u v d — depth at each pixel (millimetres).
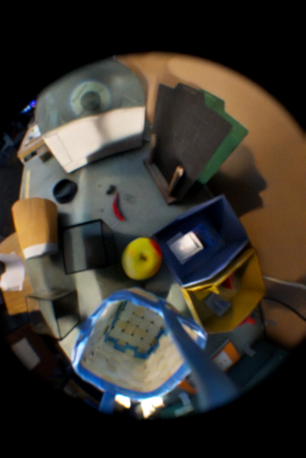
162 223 253
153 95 251
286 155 90
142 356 154
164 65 116
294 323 124
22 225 120
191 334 120
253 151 146
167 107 125
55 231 179
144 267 165
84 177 250
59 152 173
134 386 87
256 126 107
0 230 760
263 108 70
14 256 262
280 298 185
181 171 175
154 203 262
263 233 209
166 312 92
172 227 250
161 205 263
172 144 174
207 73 83
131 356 148
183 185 209
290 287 153
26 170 226
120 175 267
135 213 248
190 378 108
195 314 185
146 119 362
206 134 106
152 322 199
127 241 231
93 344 119
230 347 193
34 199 134
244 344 206
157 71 149
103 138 210
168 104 119
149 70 158
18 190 930
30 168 230
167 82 170
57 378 367
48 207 162
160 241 238
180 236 245
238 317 161
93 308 188
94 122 159
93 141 203
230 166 217
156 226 249
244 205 234
